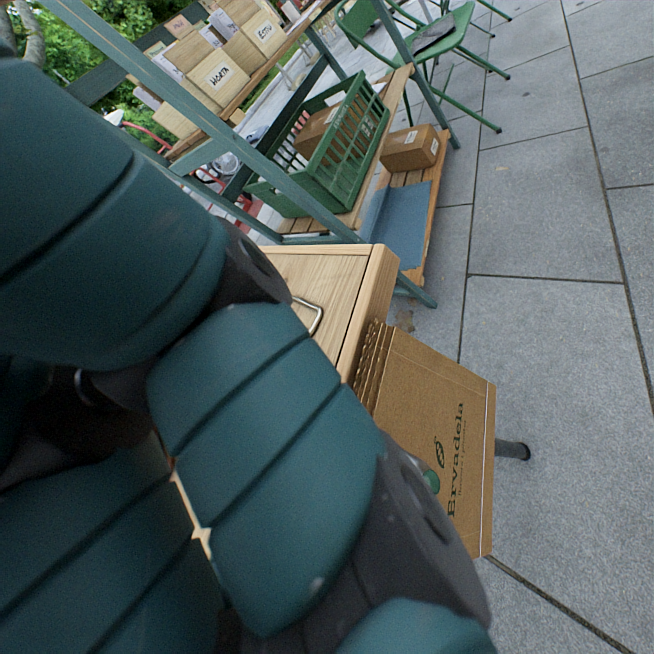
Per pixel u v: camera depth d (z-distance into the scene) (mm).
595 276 718
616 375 593
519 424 635
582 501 522
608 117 968
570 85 1159
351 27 1186
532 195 959
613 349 619
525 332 734
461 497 206
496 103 1370
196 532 166
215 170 3346
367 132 810
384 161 1245
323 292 227
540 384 655
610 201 803
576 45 1284
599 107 1013
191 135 563
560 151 998
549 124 1101
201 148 503
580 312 692
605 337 638
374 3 921
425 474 120
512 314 777
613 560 469
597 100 1037
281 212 829
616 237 744
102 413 50
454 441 211
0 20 4093
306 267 261
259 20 552
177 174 643
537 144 1076
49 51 14694
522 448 572
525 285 802
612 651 424
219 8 536
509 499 576
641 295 645
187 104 405
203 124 431
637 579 447
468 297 877
